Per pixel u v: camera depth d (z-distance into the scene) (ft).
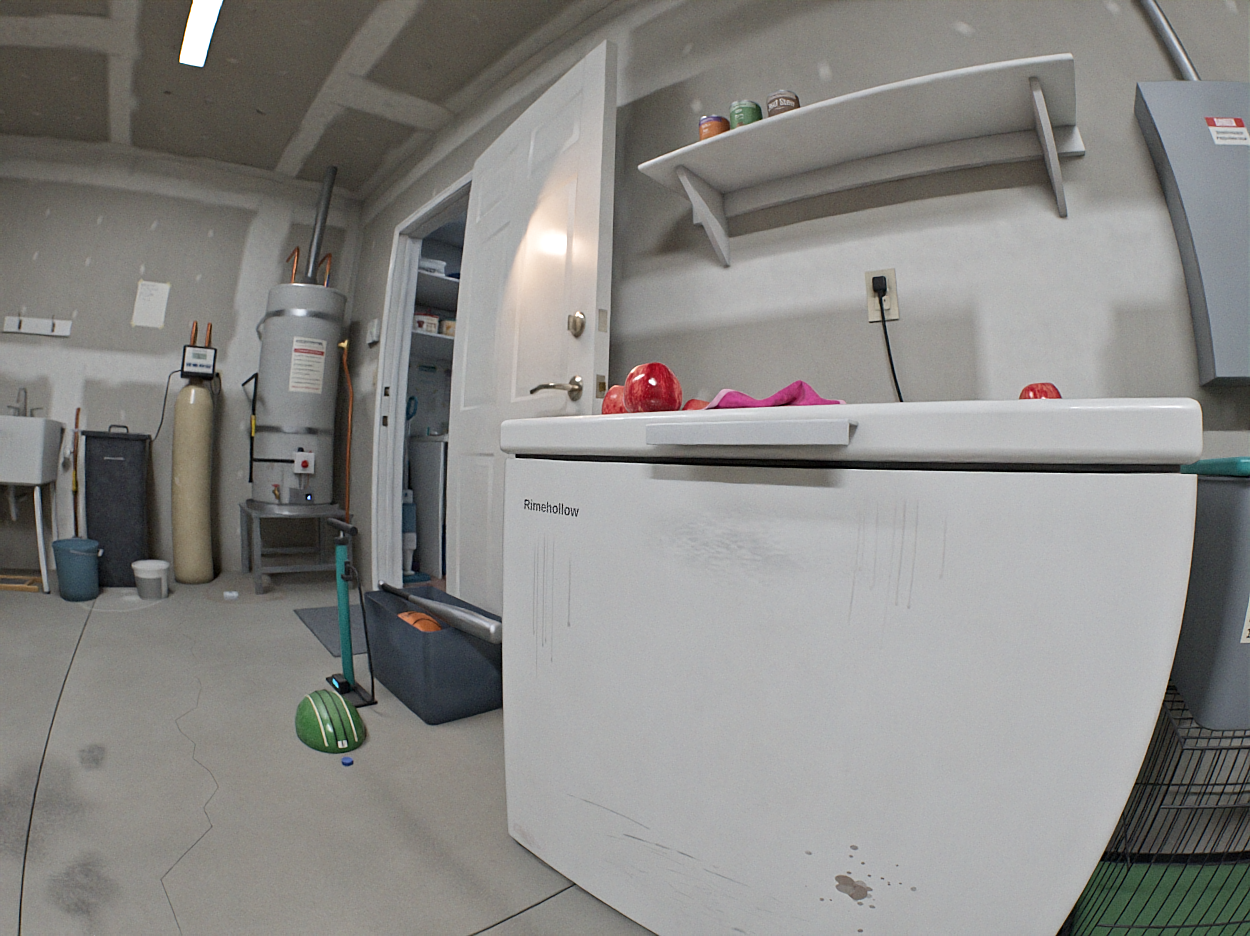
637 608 2.178
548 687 2.557
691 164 3.687
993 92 2.097
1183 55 1.160
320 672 5.227
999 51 2.364
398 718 4.474
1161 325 1.835
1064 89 1.789
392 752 3.826
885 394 3.236
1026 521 1.167
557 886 2.418
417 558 11.373
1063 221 2.270
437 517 10.736
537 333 4.837
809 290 3.647
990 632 1.207
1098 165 2.015
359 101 7.198
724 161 3.594
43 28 2.743
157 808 2.157
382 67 6.397
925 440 1.399
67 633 4.146
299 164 8.956
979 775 1.135
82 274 6.562
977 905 0.985
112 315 7.165
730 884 1.696
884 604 1.464
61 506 6.430
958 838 1.123
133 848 1.679
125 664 4.020
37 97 3.990
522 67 6.629
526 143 5.363
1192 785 1.195
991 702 1.164
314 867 2.196
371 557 9.108
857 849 1.365
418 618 5.476
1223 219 1.234
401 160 9.377
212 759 2.997
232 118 6.852
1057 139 2.161
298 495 8.489
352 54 5.953
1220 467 1.005
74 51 3.569
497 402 5.427
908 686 1.368
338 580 4.865
